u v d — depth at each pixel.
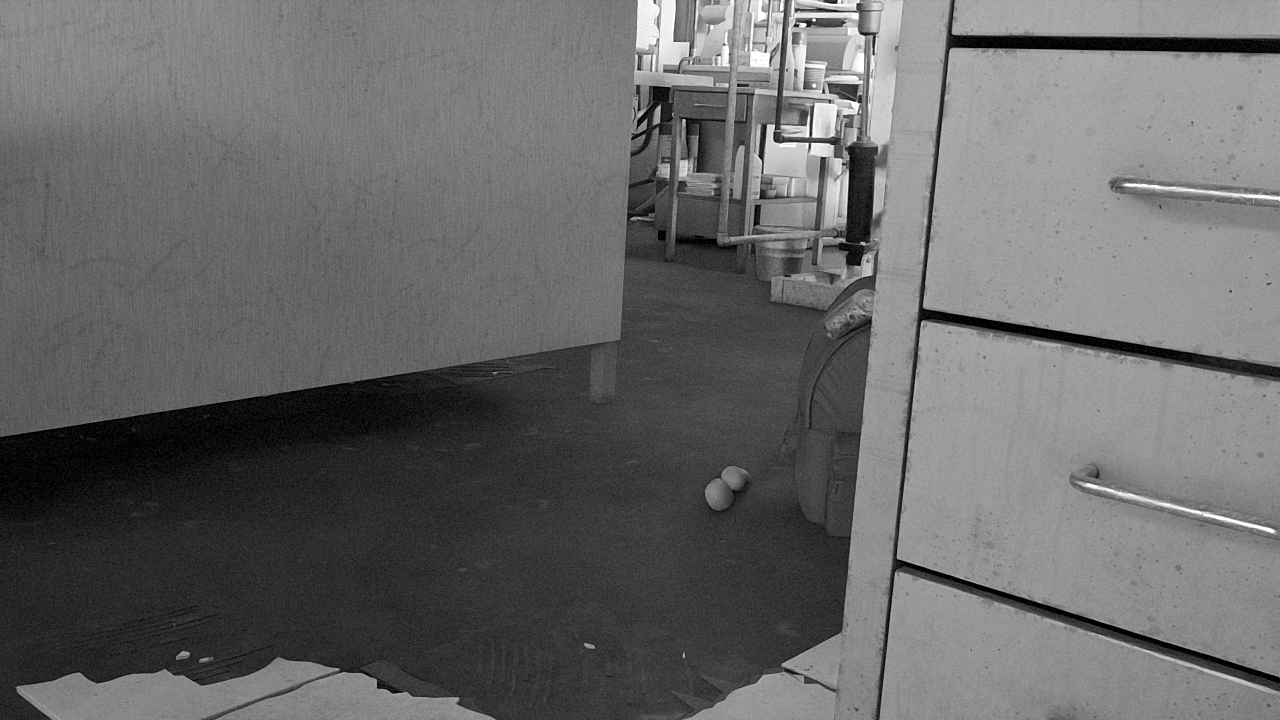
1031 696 0.920
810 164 6.286
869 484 0.989
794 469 2.288
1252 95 0.773
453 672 1.422
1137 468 0.848
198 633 1.484
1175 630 0.845
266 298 2.001
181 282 1.883
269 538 1.791
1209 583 0.826
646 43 5.320
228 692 1.333
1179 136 0.804
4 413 1.718
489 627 1.547
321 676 1.384
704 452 2.366
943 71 0.907
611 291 2.633
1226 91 0.782
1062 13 0.844
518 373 2.974
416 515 1.923
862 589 1.005
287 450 2.225
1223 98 0.784
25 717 1.271
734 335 3.604
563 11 2.383
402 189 2.168
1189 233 0.807
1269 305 0.781
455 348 2.327
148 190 1.818
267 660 1.425
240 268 1.955
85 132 1.733
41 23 1.663
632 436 2.451
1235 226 0.789
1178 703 0.849
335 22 2.006
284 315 2.032
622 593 1.678
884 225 0.952
